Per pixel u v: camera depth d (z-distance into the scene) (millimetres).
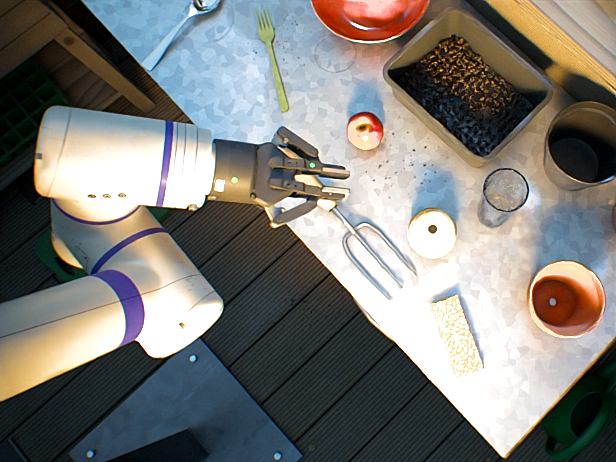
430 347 923
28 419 1708
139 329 652
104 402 1722
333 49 1052
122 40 1054
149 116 1951
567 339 927
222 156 686
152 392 1719
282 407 1723
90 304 600
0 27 1296
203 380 1728
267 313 1791
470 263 957
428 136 1012
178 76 1037
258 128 1013
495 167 999
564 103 1029
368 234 968
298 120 1018
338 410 1722
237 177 692
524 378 912
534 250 963
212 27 1062
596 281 856
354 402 1728
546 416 1655
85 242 690
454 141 921
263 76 1038
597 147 990
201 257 1833
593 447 1700
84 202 645
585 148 1006
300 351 1763
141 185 642
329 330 1779
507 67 995
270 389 1735
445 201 983
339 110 1023
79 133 612
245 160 697
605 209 981
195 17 1067
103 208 659
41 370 549
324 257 958
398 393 1735
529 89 994
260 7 1073
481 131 999
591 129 967
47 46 1818
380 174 994
